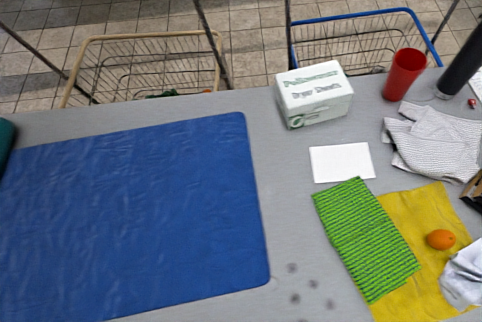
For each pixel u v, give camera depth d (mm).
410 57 490
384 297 401
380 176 482
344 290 406
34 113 541
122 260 422
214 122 526
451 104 545
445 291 390
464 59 457
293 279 413
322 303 399
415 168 463
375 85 566
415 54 481
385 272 411
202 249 428
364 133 519
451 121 520
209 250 427
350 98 483
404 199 463
